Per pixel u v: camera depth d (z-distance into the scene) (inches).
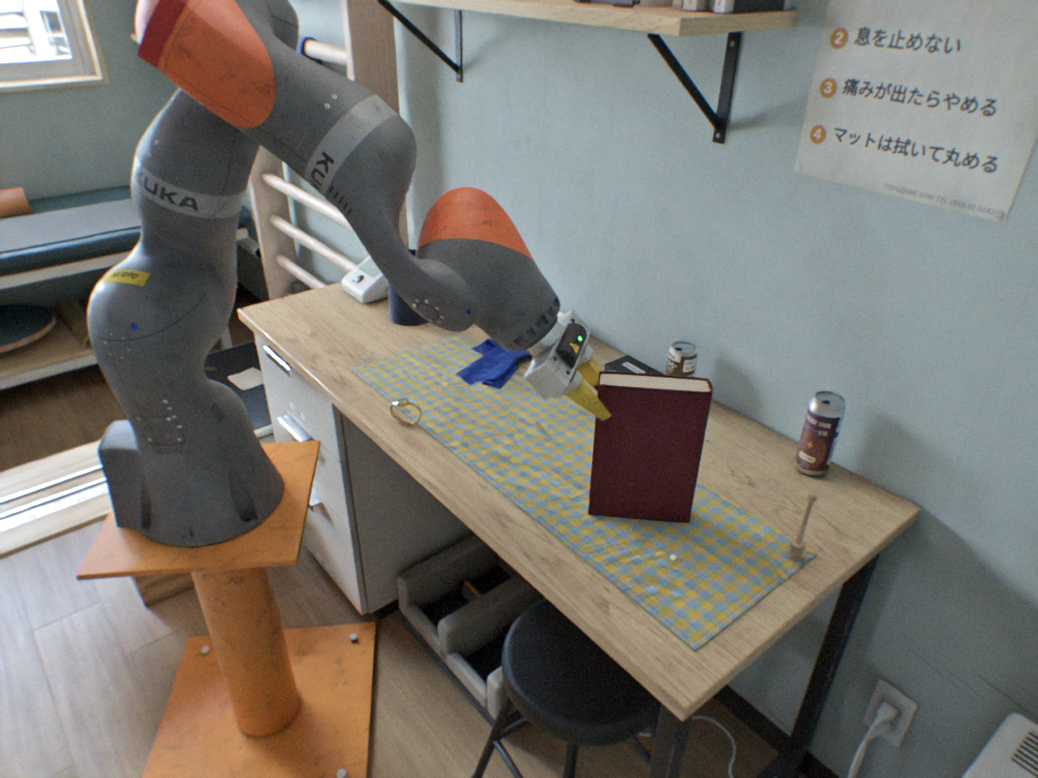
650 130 50.23
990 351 37.82
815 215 42.87
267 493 48.77
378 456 61.88
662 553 39.66
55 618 70.93
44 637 68.99
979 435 39.64
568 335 37.29
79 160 111.58
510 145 62.29
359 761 58.59
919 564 44.99
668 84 47.87
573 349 36.53
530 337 35.85
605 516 42.15
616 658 34.70
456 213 34.00
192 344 40.97
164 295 39.52
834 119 40.17
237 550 46.14
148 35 30.27
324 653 67.39
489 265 33.83
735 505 43.18
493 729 53.25
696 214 49.50
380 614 71.18
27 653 67.43
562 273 62.43
